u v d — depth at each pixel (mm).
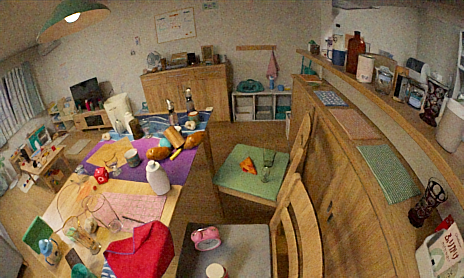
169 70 2149
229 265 665
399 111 365
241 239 773
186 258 703
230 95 2619
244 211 1395
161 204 652
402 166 485
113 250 450
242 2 1917
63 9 299
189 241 779
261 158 1246
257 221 1305
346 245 575
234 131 2408
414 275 176
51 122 2977
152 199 674
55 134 3071
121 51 2365
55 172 1780
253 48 2268
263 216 1338
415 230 276
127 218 582
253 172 1126
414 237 262
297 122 1554
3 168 1415
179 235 1236
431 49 1293
